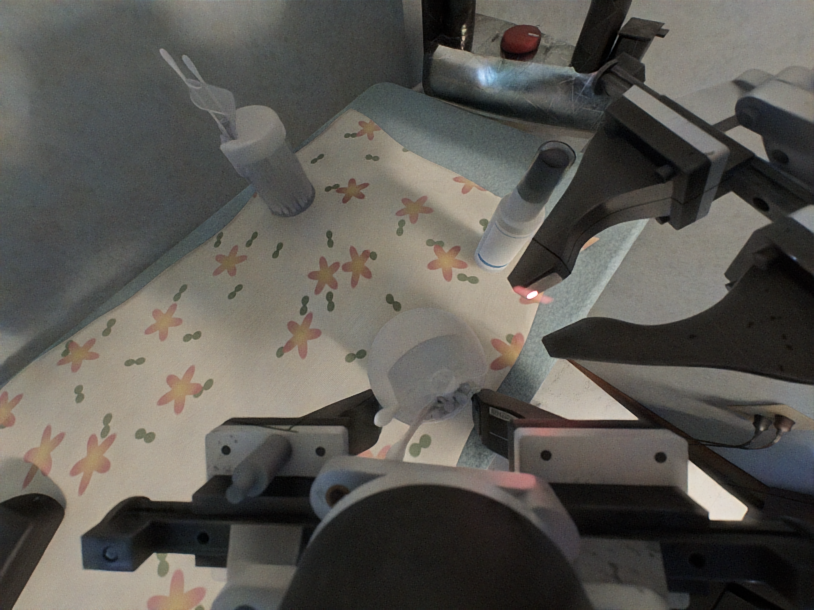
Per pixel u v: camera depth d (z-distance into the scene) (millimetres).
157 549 71
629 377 792
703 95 99
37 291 295
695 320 83
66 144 254
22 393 242
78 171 269
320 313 238
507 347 206
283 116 386
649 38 226
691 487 471
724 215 361
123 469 206
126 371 239
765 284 75
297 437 78
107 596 175
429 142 310
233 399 217
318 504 59
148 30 253
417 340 131
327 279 252
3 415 235
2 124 224
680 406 737
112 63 248
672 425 830
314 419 86
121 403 227
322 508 59
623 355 94
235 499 61
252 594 51
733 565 60
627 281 542
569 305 215
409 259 249
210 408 216
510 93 305
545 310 216
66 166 262
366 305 236
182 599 170
